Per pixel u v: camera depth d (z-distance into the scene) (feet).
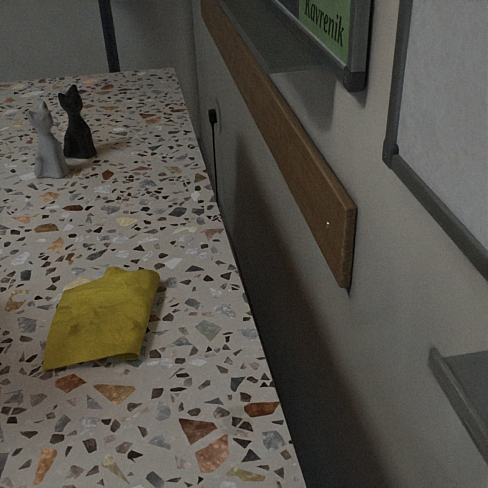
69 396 1.825
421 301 1.849
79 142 3.155
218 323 2.083
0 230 2.634
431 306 1.783
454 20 1.357
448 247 1.629
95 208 2.770
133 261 2.408
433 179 1.558
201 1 6.300
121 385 1.857
